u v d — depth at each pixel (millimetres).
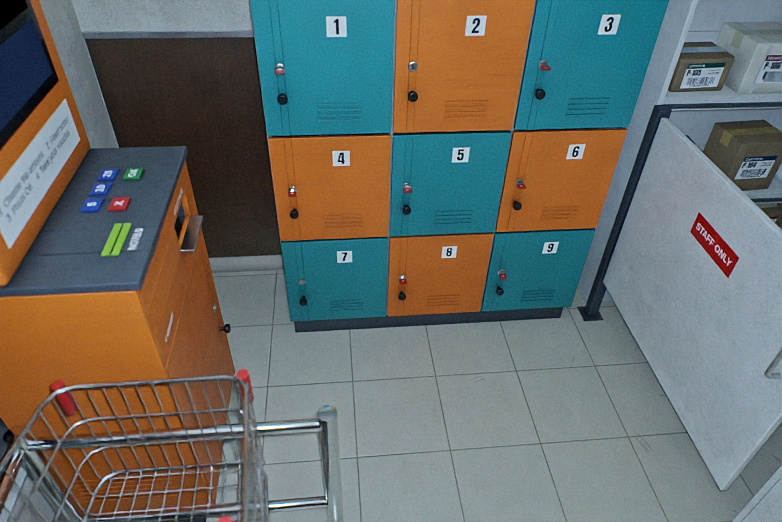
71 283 1020
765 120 2194
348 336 2209
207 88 1944
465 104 1624
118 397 1223
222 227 2320
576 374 2094
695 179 1594
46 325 1070
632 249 1952
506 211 1885
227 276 2454
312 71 1519
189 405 1362
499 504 1711
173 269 1281
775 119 2196
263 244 2396
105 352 1131
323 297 2055
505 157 1750
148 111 1976
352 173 1734
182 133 2041
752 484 1780
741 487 1772
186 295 1380
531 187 1832
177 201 1337
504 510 1697
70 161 1262
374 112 1612
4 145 1009
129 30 1804
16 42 1062
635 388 2052
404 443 1860
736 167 2028
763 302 1359
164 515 1409
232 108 1999
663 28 1738
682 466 1821
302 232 1859
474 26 1484
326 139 1652
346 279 2010
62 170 1223
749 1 1891
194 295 1456
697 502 1731
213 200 2233
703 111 2142
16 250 1034
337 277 1999
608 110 1681
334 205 1803
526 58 1560
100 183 1259
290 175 1717
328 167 1712
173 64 1882
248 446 896
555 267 2071
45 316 1055
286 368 2083
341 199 1791
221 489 1726
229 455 1812
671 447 1873
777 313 1317
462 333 2235
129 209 1196
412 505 1702
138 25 1797
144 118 1991
